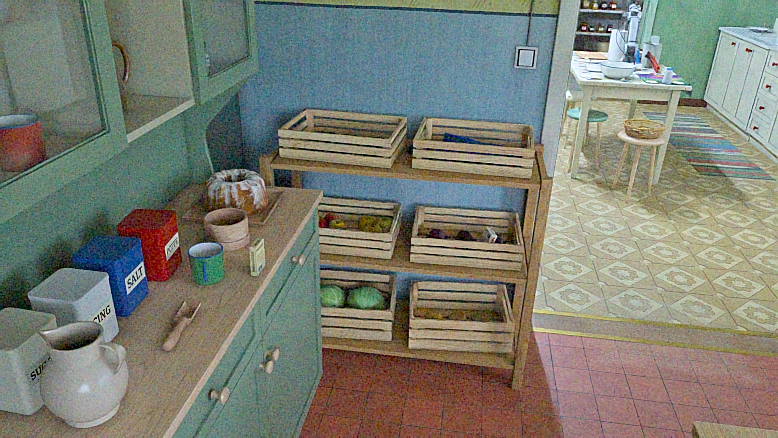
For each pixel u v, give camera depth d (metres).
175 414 1.104
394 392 2.414
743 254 3.555
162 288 1.484
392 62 2.369
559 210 4.054
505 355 2.455
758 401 2.423
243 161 2.643
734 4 6.179
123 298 1.349
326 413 2.300
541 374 2.537
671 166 4.896
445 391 2.427
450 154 2.114
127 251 1.343
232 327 1.348
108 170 1.603
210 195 1.829
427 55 2.338
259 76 2.474
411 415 2.302
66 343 1.072
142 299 1.426
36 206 1.345
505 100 2.367
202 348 1.278
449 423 2.270
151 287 1.487
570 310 2.976
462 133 2.373
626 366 2.599
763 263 3.462
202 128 1.999
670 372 2.570
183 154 2.016
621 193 4.352
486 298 2.691
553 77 2.286
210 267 1.482
